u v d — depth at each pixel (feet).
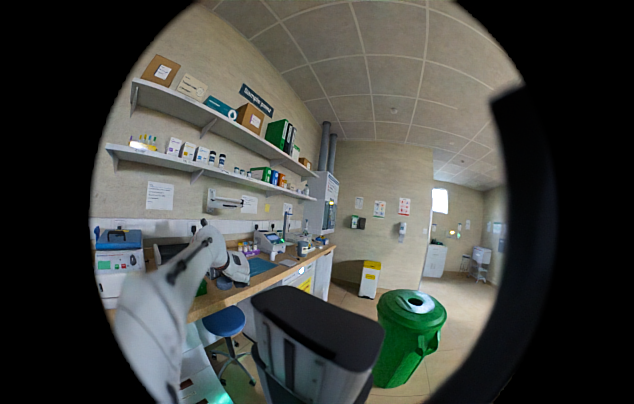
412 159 7.843
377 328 0.532
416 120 5.443
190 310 1.016
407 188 8.002
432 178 7.393
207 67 1.626
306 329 0.506
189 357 0.804
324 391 0.369
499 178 5.768
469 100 2.558
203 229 0.870
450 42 1.012
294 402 0.437
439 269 10.661
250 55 2.585
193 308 1.073
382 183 8.552
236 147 3.377
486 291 6.129
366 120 6.688
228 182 3.360
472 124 3.572
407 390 1.979
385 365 2.380
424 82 3.126
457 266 11.143
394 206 8.294
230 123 2.307
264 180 3.684
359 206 9.034
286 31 2.134
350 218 9.240
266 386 0.576
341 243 9.421
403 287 7.948
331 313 0.638
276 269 2.922
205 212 2.800
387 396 1.974
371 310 6.541
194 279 0.433
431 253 11.051
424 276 11.304
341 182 9.463
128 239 0.561
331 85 4.645
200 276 0.513
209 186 2.821
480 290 6.640
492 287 6.310
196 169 2.032
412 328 2.101
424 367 2.621
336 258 9.521
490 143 3.681
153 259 1.404
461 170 8.264
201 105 1.538
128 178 0.760
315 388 0.370
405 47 2.102
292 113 5.438
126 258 0.437
